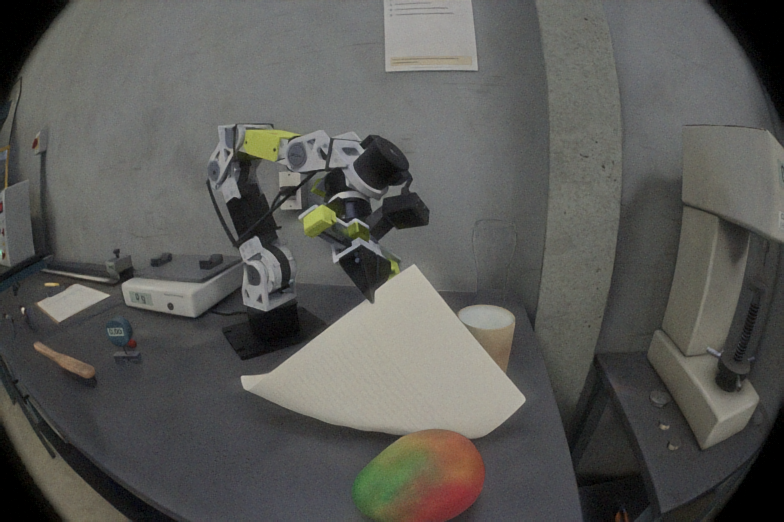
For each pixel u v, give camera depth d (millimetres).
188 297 658
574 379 762
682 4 443
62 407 326
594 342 724
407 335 378
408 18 693
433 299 389
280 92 806
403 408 366
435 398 365
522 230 810
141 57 826
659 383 624
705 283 513
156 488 259
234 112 842
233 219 570
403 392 369
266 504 277
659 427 487
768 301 658
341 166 434
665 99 617
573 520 232
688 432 437
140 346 558
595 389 791
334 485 314
